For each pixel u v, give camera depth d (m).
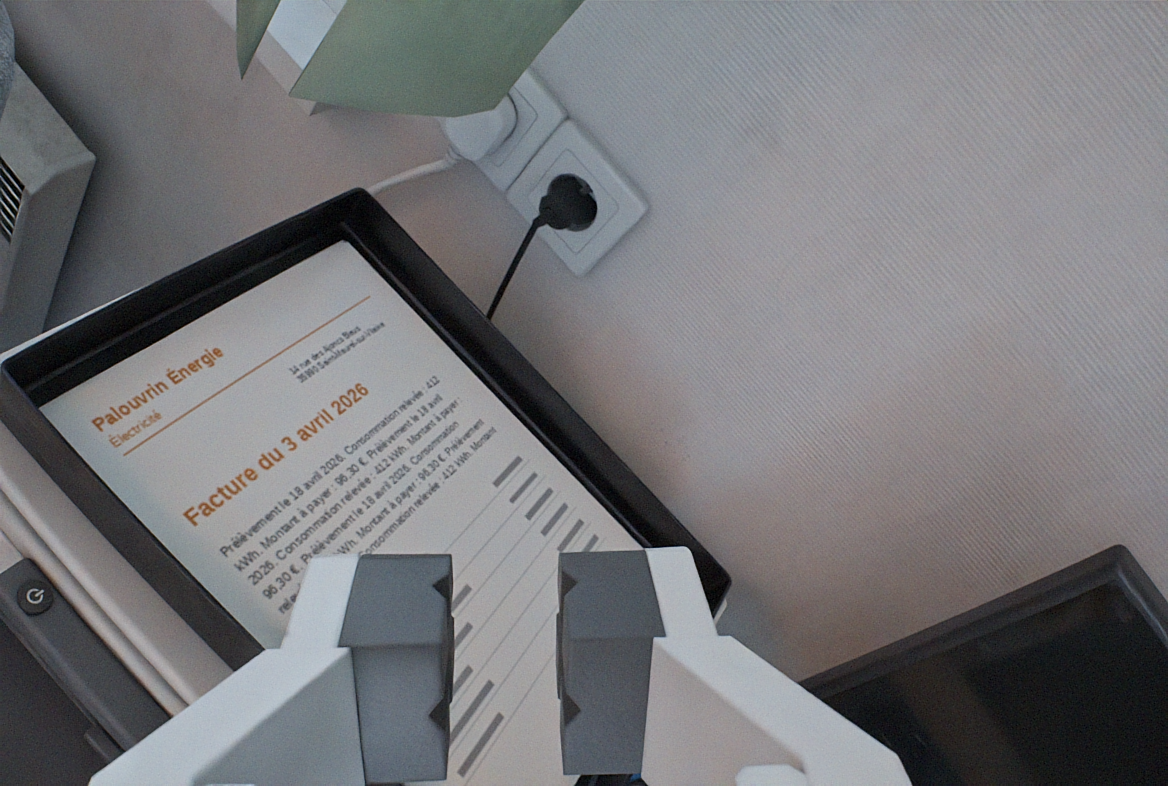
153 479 0.402
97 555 0.377
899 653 0.496
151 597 0.383
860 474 0.623
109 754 0.420
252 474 0.432
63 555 0.370
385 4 0.349
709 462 0.678
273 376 0.467
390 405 0.503
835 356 0.591
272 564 0.416
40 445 0.368
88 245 0.917
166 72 0.752
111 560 0.380
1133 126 0.454
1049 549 0.584
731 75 0.539
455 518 0.491
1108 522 0.557
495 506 0.512
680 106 0.562
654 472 0.707
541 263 0.665
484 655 0.459
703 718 0.081
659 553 0.099
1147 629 0.415
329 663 0.080
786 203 0.559
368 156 0.693
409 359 0.528
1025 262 0.511
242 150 0.752
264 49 0.601
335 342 0.502
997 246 0.514
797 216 0.560
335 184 0.721
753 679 0.080
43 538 0.370
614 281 0.643
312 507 0.443
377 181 0.700
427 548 0.471
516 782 0.435
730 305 0.609
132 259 0.891
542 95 0.592
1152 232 0.472
